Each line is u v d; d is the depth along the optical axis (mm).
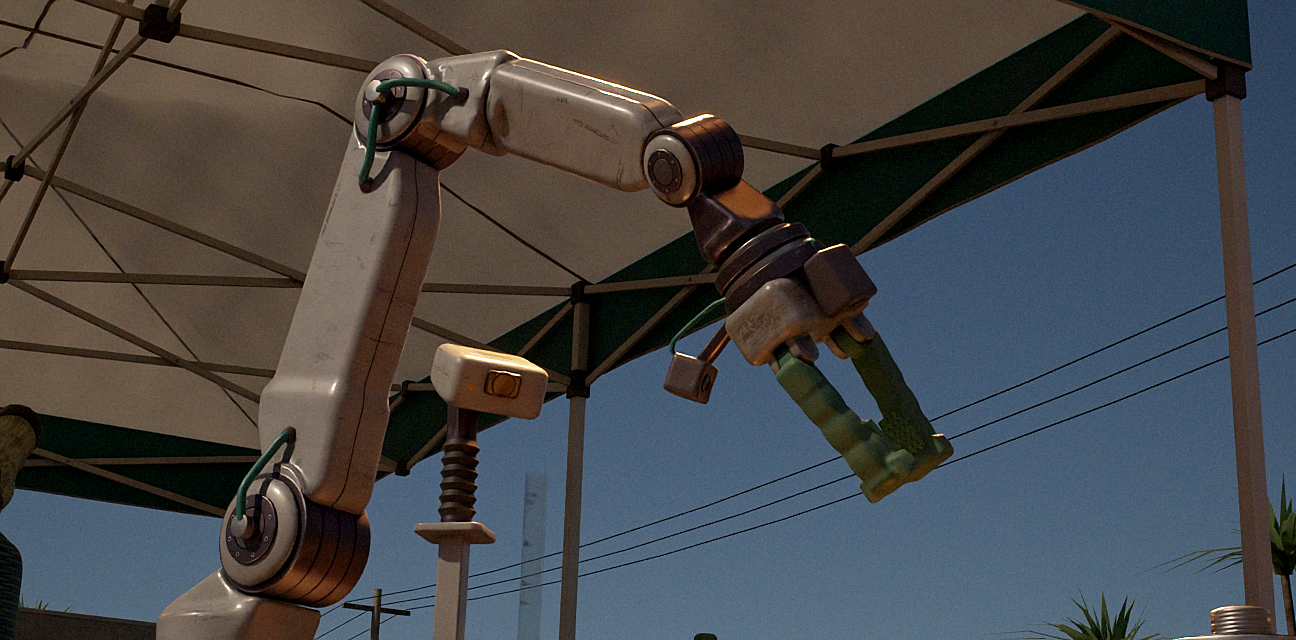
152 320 6462
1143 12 3166
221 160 5440
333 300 1310
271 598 1302
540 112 1252
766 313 1130
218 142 5378
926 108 4058
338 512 1286
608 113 1209
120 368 6591
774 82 4190
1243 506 3044
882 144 4092
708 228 1174
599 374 5036
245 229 5741
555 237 5071
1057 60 3720
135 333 6484
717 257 1169
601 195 4826
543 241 5118
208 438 6936
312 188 5344
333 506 1283
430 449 5905
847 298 1128
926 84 4015
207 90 4995
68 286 6289
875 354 1177
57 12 4559
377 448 1304
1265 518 3031
